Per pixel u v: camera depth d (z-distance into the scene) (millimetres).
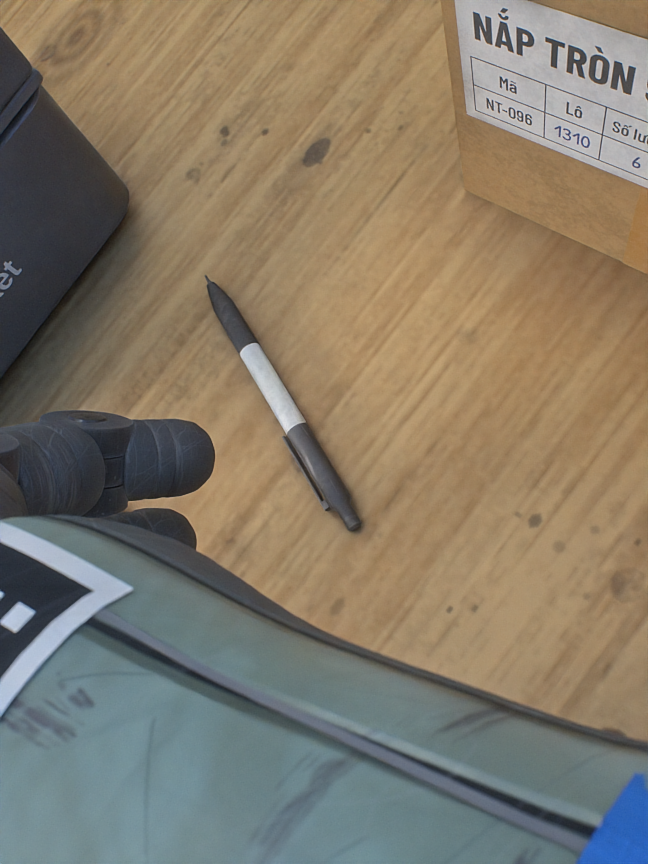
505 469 285
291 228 344
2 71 274
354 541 293
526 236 311
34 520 59
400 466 297
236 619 50
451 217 323
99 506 140
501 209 317
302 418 307
